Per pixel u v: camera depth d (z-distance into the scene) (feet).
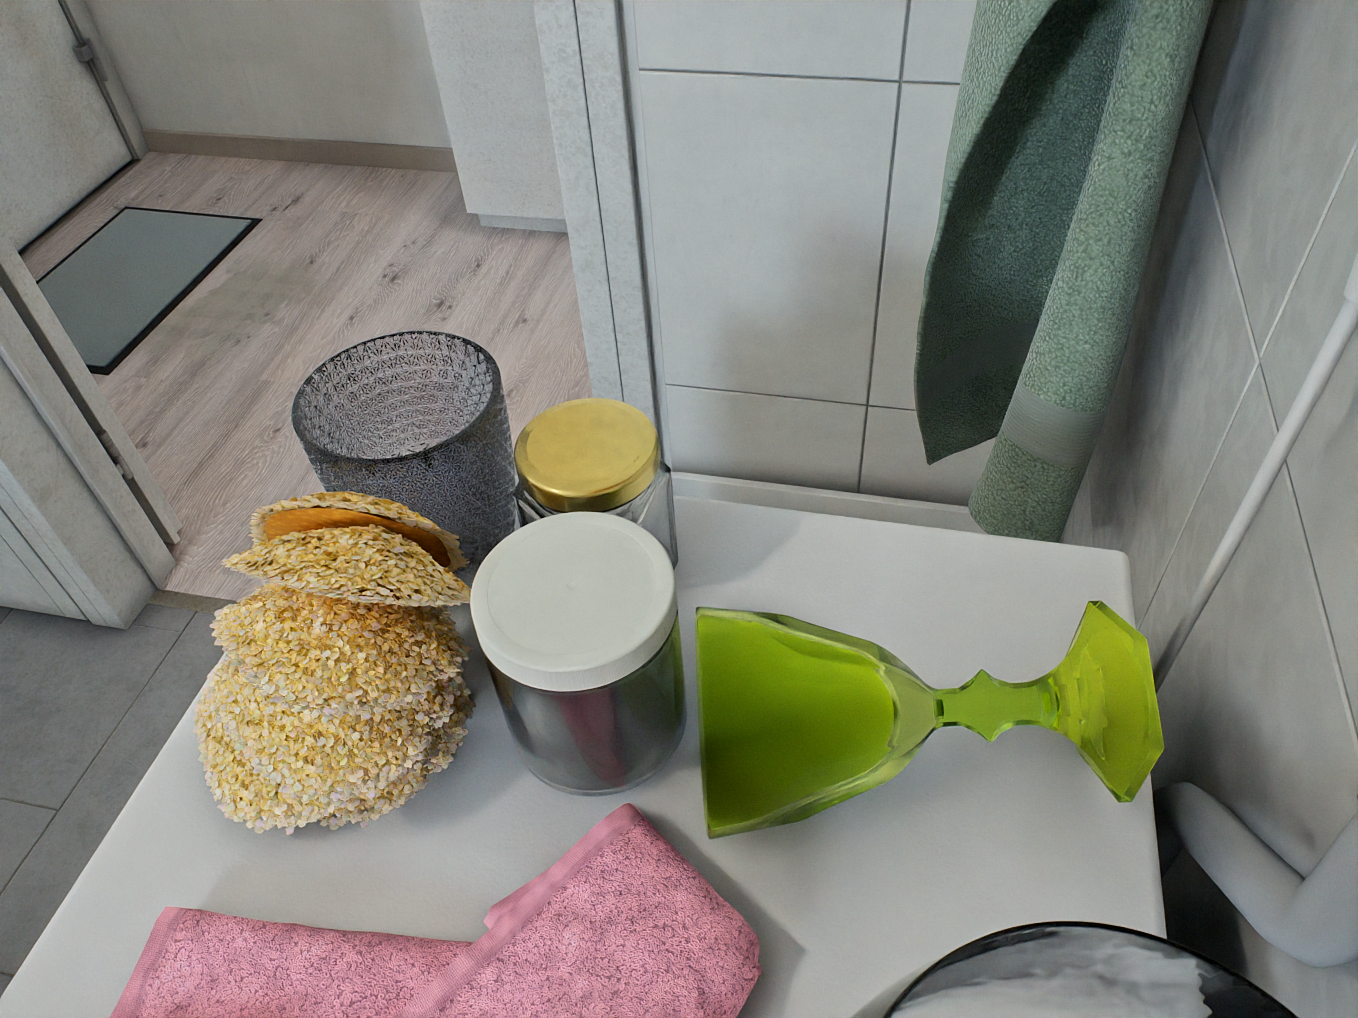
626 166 2.642
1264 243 1.635
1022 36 1.649
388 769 1.191
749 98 2.454
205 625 5.119
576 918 1.112
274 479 5.844
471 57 6.560
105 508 4.854
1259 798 1.377
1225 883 1.144
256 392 6.411
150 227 7.859
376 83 7.924
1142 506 2.186
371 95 8.009
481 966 1.095
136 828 1.307
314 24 7.682
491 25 6.378
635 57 2.469
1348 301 1.092
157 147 8.763
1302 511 1.356
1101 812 1.261
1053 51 1.969
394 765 1.195
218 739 1.298
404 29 7.555
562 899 1.131
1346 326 1.107
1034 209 2.232
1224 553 1.397
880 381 2.982
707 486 3.352
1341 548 1.229
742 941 1.094
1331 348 1.130
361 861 1.262
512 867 1.248
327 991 1.110
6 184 7.525
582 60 2.464
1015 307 2.436
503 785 1.326
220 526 5.601
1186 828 1.291
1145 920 1.168
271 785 1.252
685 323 2.984
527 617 1.133
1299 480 1.379
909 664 1.427
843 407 3.083
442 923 1.203
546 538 1.215
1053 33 1.943
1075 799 1.275
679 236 2.775
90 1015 1.149
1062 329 1.991
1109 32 1.901
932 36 2.261
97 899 1.244
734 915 1.120
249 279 7.322
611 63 2.452
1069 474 2.176
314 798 1.253
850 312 2.832
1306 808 1.234
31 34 7.574
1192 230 2.069
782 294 2.838
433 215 7.834
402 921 1.207
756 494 3.328
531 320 6.812
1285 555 1.394
